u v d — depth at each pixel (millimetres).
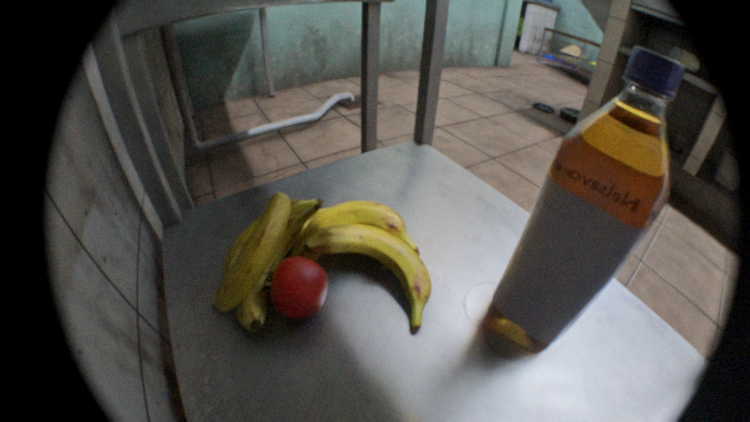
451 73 2031
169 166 455
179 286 299
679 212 862
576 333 280
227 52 1284
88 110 223
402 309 304
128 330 200
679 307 537
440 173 512
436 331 285
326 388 234
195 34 1132
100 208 221
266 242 252
